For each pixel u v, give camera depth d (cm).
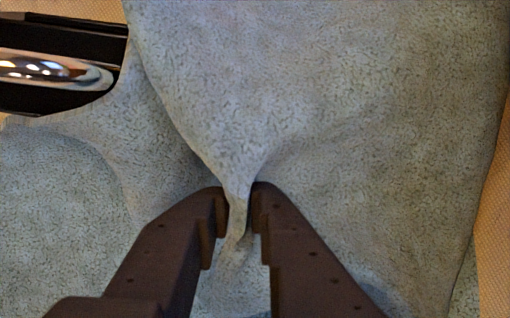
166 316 17.9
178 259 19.3
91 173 29.8
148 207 26.4
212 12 24.0
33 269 30.4
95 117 23.1
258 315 28.8
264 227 20.9
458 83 24.6
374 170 24.7
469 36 24.7
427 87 24.0
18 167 29.4
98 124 23.3
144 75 23.1
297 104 22.3
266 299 24.4
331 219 23.8
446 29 24.4
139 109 23.2
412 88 23.8
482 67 25.0
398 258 24.7
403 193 25.4
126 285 18.6
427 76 23.9
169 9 23.1
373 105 23.4
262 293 24.1
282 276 18.6
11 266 30.4
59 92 24.1
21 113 24.3
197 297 28.2
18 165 29.3
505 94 26.5
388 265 24.0
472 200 26.5
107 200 30.1
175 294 18.6
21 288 30.4
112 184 30.0
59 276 30.4
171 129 24.0
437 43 24.1
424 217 25.7
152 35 22.7
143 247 19.7
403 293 23.9
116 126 23.3
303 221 20.4
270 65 23.3
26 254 30.5
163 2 23.2
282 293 18.1
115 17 30.5
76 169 29.6
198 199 21.4
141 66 23.0
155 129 23.7
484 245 28.4
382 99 23.4
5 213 30.2
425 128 24.8
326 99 22.6
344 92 22.8
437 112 24.6
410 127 24.5
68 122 23.5
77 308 16.2
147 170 24.9
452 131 25.3
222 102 21.9
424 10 24.6
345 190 24.3
